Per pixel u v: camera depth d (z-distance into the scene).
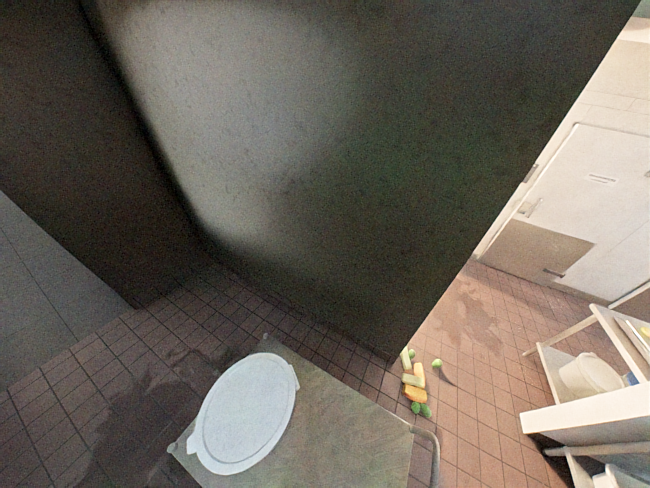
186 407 1.172
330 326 1.696
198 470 0.542
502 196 0.567
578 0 0.331
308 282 1.419
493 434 1.272
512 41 0.396
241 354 1.471
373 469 0.600
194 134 1.052
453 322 1.965
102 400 1.120
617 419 0.851
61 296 1.587
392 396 1.387
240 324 1.658
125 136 1.225
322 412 0.702
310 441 0.634
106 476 0.890
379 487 0.570
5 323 1.334
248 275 1.923
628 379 1.218
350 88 0.585
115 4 0.792
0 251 1.831
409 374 1.521
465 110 0.496
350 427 0.678
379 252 0.922
